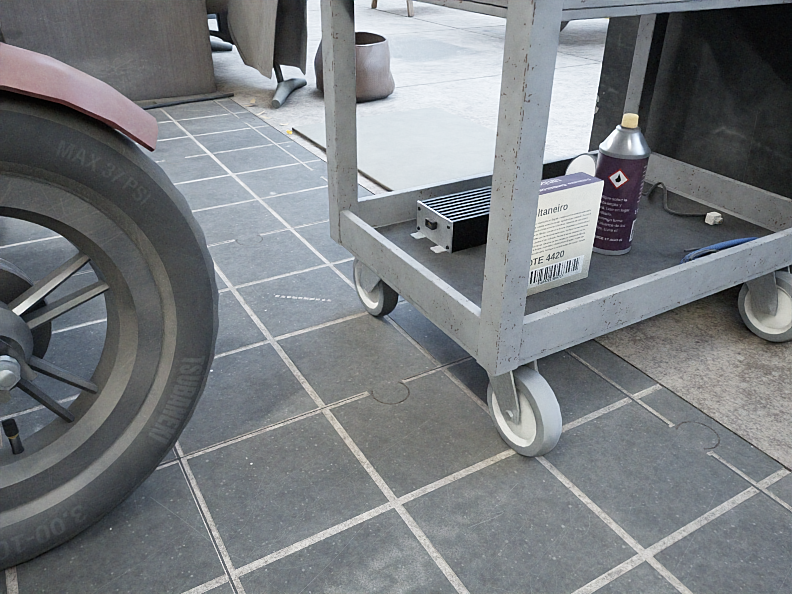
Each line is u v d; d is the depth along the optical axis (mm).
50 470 570
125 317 589
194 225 595
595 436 745
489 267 591
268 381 826
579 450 725
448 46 2952
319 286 1037
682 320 961
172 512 644
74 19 1861
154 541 614
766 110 941
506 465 704
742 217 954
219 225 1235
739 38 949
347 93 785
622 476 692
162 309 602
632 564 599
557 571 591
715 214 923
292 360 865
